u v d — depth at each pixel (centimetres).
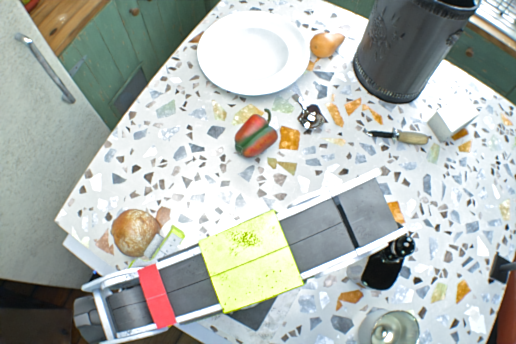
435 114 74.2
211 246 30.1
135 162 75.2
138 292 31.3
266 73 82.0
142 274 31.0
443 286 64.9
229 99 80.9
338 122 78.8
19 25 52.4
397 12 57.3
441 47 59.7
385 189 73.0
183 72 83.8
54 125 77.3
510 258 66.2
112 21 104.2
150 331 29.9
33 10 94.6
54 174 85.2
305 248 28.3
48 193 85.7
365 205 27.8
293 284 27.4
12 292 125.6
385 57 68.8
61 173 88.1
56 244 98.5
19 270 83.0
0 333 78.4
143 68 136.2
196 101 80.7
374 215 27.3
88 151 96.6
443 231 69.3
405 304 63.9
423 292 64.6
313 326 62.9
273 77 78.9
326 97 81.2
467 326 61.1
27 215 79.7
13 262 79.3
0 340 77.6
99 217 70.6
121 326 29.7
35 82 64.5
